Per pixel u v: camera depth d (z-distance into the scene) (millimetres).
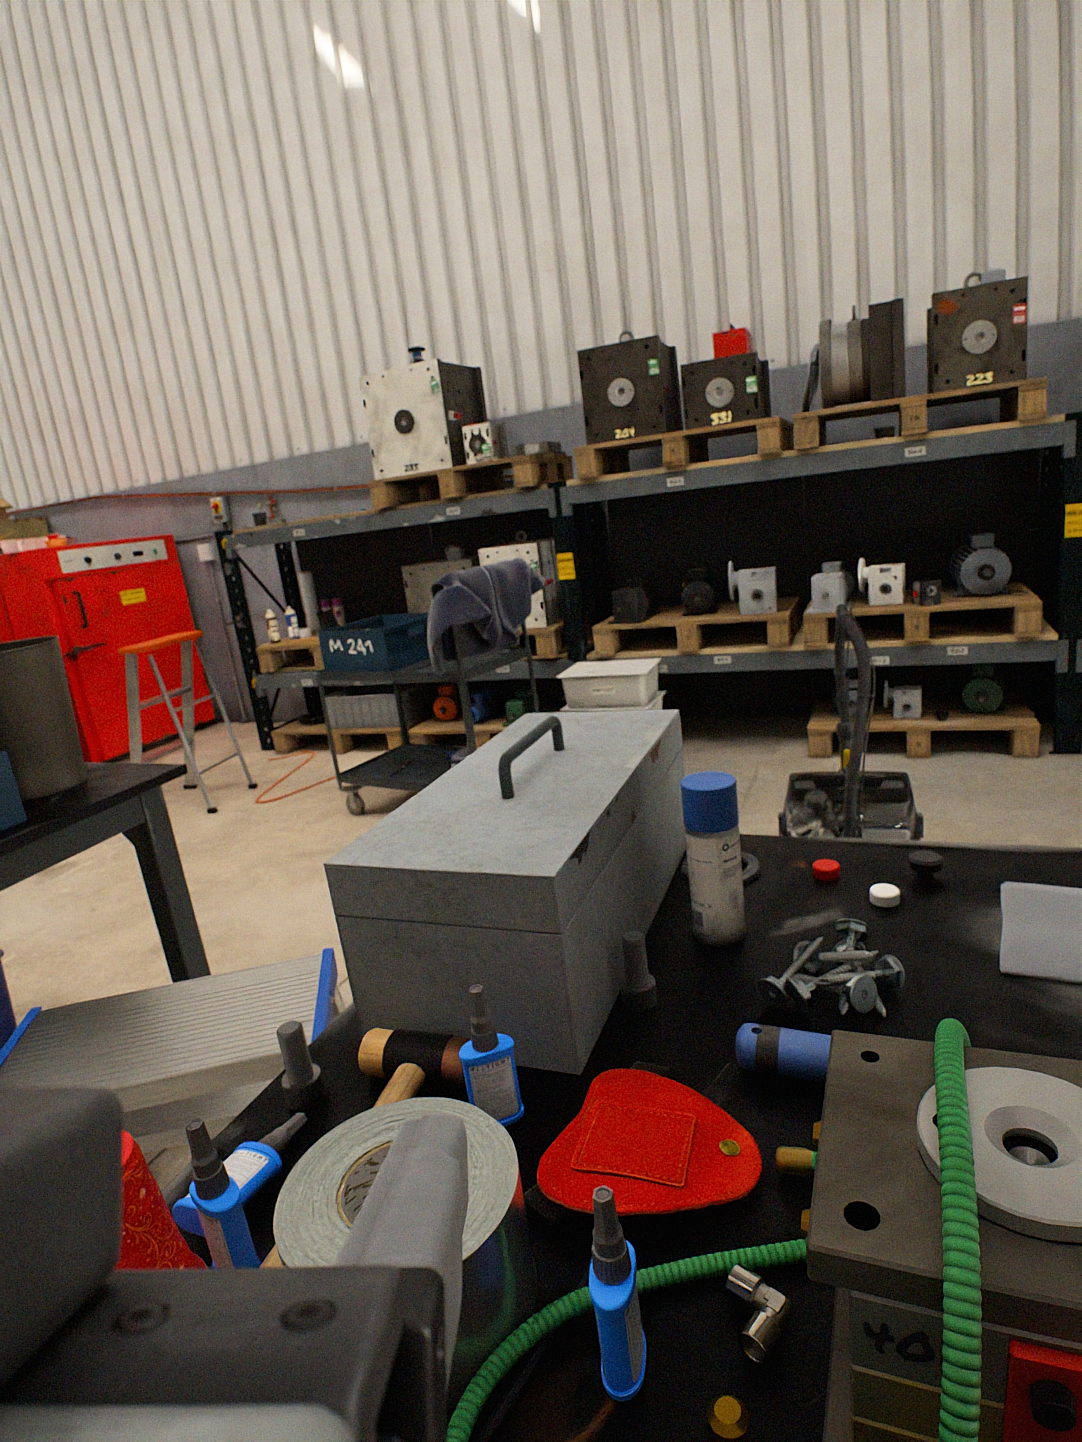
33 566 5009
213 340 5380
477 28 4227
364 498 5244
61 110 5333
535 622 4320
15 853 1395
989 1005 634
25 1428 53
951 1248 260
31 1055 1037
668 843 900
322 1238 402
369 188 4669
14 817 1421
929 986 667
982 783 3276
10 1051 1049
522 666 4361
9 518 6213
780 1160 498
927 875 838
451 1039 621
